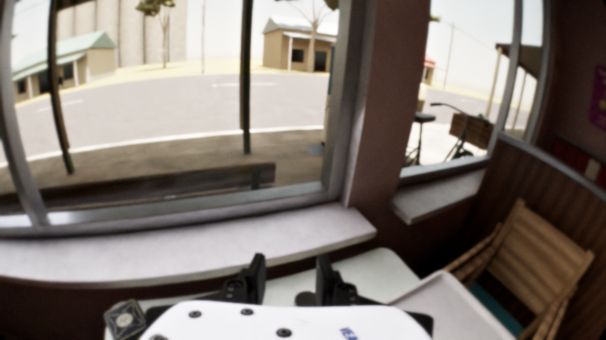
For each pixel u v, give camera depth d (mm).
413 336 59
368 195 713
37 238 380
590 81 886
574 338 245
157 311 84
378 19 469
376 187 711
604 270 225
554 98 1348
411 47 536
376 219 788
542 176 515
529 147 554
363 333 62
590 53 784
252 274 118
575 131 1172
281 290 489
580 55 915
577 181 383
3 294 285
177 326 60
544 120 1357
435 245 1154
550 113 1416
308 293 401
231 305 80
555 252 394
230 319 69
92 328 531
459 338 340
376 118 593
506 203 655
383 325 67
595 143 952
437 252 1225
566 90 1192
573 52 986
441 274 501
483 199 751
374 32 482
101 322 537
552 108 1392
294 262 723
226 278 645
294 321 70
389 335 60
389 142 649
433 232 1056
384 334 61
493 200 708
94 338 554
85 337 534
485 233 740
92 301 490
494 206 704
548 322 297
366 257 595
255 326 66
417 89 605
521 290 489
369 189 702
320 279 131
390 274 541
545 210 502
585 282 294
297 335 61
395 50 523
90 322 517
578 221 372
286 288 495
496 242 603
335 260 806
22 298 347
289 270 733
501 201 675
